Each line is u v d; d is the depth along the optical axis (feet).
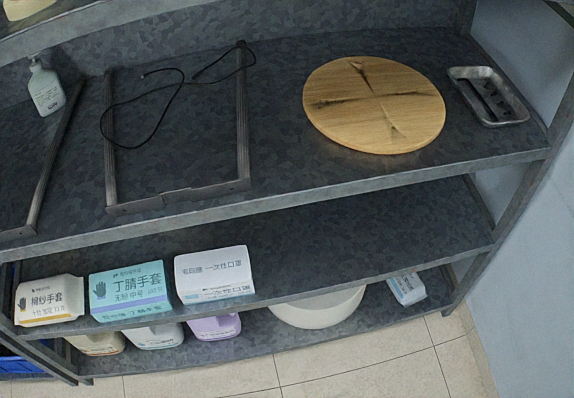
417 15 3.339
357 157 2.507
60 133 2.629
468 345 4.895
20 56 1.264
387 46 3.227
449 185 4.055
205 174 2.450
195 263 3.298
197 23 3.009
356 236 3.736
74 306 3.154
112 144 2.531
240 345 4.554
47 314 3.033
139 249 3.683
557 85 2.614
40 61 2.548
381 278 3.575
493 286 4.197
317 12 3.168
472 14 3.274
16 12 1.216
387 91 2.782
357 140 2.507
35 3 1.221
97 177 2.464
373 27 3.384
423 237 3.714
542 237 3.210
